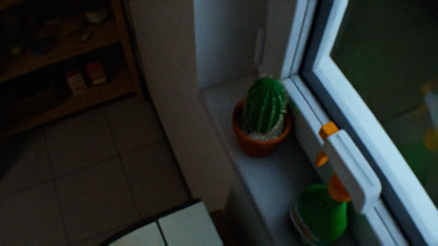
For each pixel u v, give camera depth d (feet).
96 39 4.759
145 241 1.940
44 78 5.844
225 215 2.900
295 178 1.933
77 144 5.650
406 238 1.422
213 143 2.348
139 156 5.560
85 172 5.397
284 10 1.553
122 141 5.693
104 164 5.477
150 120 5.905
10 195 5.147
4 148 5.483
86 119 5.903
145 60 4.746
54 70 5.953
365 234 1.522
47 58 4.583
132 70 5.376
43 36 4.647
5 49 4.686
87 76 5.881
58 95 5.584
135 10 3.977
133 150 5.619
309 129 1.731
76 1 4.914
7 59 4.584
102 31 4.840
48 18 4.842
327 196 1.369
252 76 2.296
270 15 1.697
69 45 4.704
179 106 3.212
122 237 1.979
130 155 5.566
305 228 1.590
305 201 1.536
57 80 5.837
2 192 5.166
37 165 5.435
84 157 5.531
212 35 1.895
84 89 5.687
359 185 1.139
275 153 2.011
